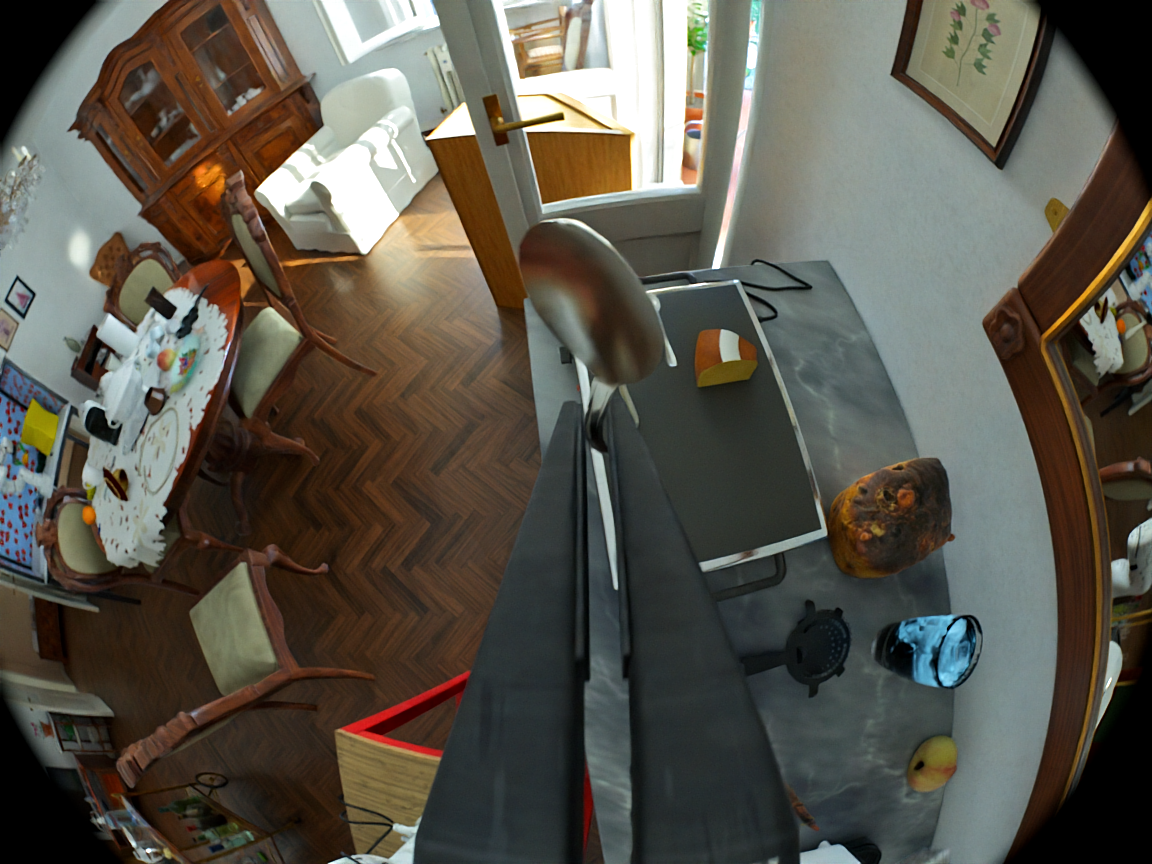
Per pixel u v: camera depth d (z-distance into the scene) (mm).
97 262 1808
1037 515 197
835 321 516
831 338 507
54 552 1091
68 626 1315
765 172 674
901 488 328
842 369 486
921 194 303
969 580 304
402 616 1297
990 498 280
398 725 664
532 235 59
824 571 393
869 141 352
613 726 361
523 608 61
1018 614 200
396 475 1516
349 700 1171
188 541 1069
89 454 911
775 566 407
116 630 1314
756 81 547
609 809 314
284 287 1070
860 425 452
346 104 1765
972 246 251
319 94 2057
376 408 1650
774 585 370
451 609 1293
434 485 1481
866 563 328
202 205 2096
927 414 399
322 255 2182
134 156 1293
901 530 312
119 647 1258
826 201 515
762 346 464
